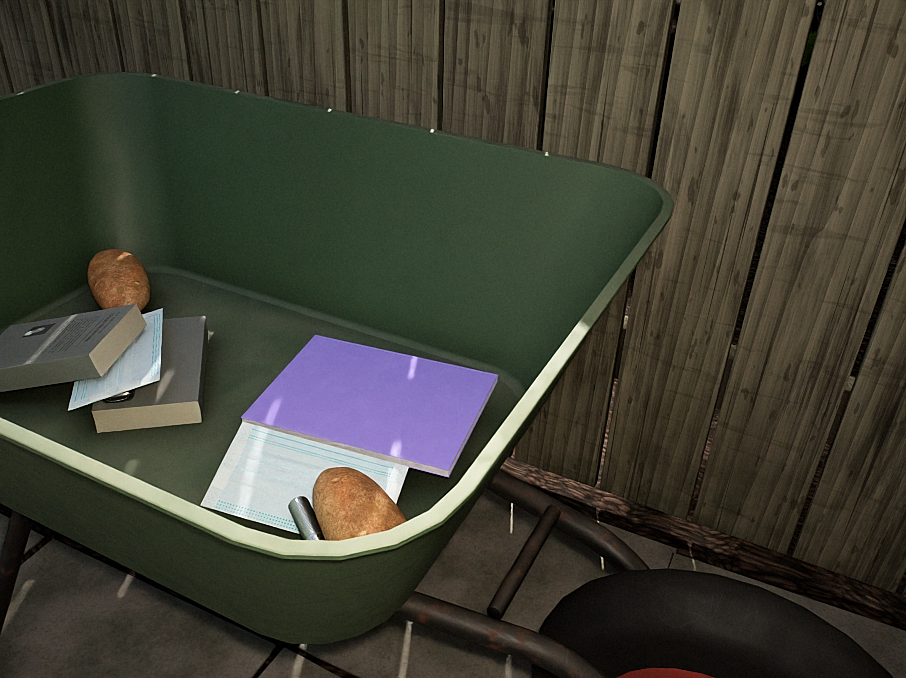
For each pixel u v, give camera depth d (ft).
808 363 3.467
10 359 3.001
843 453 3.591
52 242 3.646
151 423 2.953
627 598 2.473
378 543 1.461
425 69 3.636
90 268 3.581
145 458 2.824
